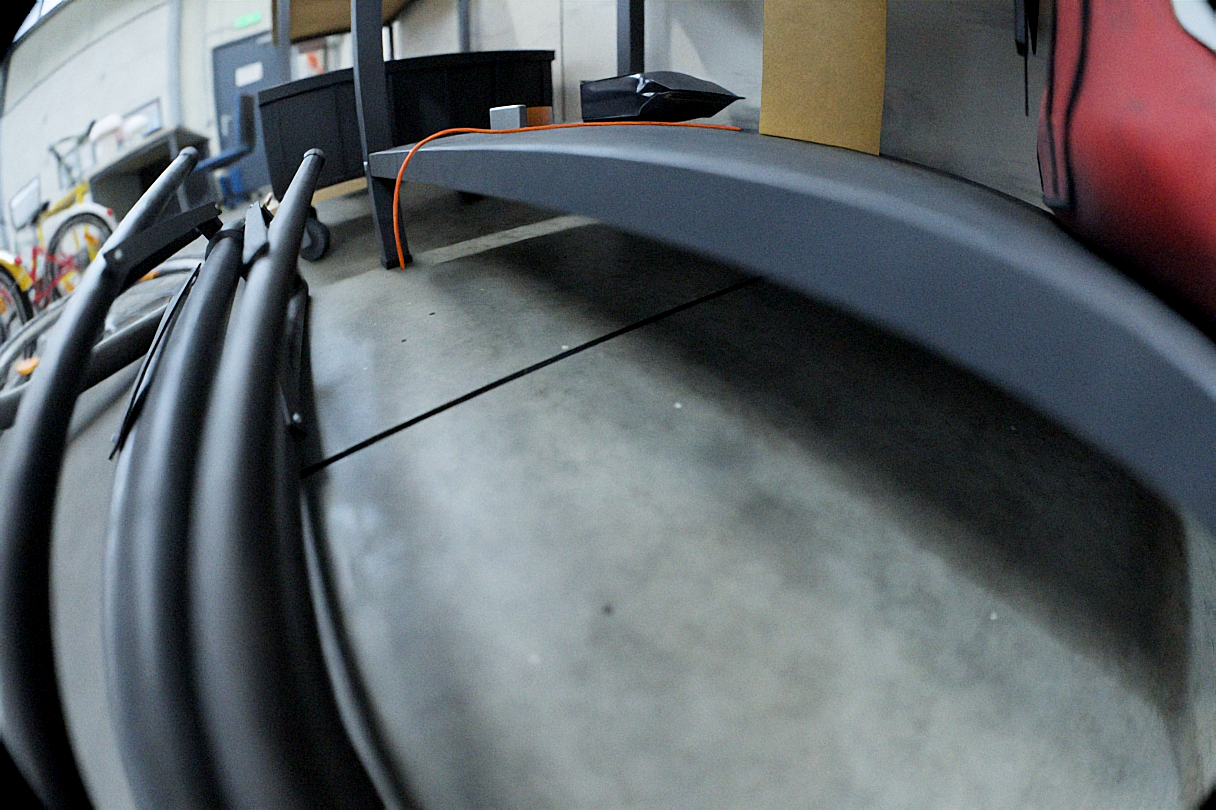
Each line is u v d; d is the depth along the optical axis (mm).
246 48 2610
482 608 172
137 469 87
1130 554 145
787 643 157
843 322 388
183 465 103
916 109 372
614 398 292
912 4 293
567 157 163
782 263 113
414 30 1239
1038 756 83
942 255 78
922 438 255
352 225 811
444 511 214
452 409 283
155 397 115
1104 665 100
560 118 867
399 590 175
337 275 532
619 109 473
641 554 196
